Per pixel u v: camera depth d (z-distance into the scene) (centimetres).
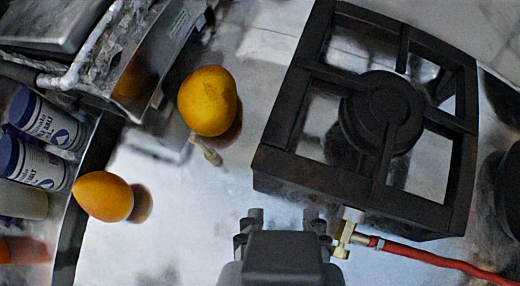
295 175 28.1
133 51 32.6
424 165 41.1
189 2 40.3
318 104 44.7
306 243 11.3
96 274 39.2
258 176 31.9
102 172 36.1
